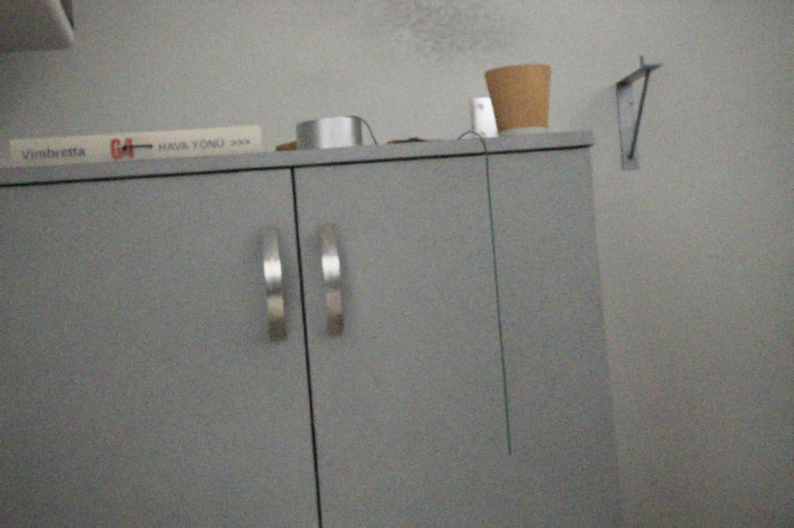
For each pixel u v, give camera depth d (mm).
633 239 2680
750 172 2715
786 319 2712
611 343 2665
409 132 2633
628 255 2677
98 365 2089
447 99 2645
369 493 2132
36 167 2082
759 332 2703
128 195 2105
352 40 2627
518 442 2165
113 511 2082
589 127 2678
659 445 2668
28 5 2098
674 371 2678
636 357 2670
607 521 2177
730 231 2705
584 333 2186
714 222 2702
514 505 2160
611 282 2670
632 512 2656
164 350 2102
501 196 2179
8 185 2095
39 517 2068
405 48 2639
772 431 2698
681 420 2676
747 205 2712
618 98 2683
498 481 2158
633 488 2658
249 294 2122
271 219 2131
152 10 2582
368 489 2132
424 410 2148
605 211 2675
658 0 2707
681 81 2706
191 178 2119
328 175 2145
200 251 2115
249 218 2127
